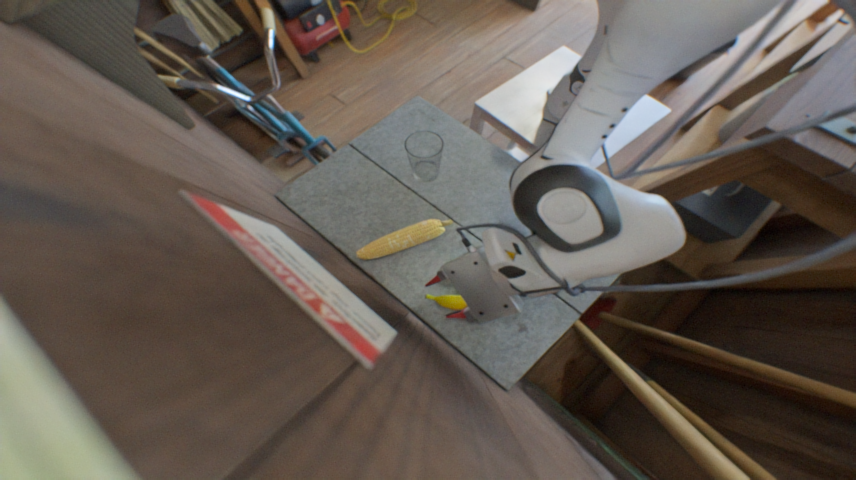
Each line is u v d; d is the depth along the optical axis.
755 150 0.650
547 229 0.266
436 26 1.893
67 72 0.274
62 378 0.055
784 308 0.970
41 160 0.114
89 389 0.056
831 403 0.635
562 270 0.299
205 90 1.740
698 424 0.642
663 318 1.265
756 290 1.116
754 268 0.959
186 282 0.110
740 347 0.969
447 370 0.300
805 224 1.209
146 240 0.116
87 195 0.115
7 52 0.201
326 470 0.079
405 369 0.205
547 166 0.262
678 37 0.211
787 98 0.615
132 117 0.301
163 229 0.135
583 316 1.281
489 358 0.484
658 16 0.203
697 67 1.612
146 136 0.271
